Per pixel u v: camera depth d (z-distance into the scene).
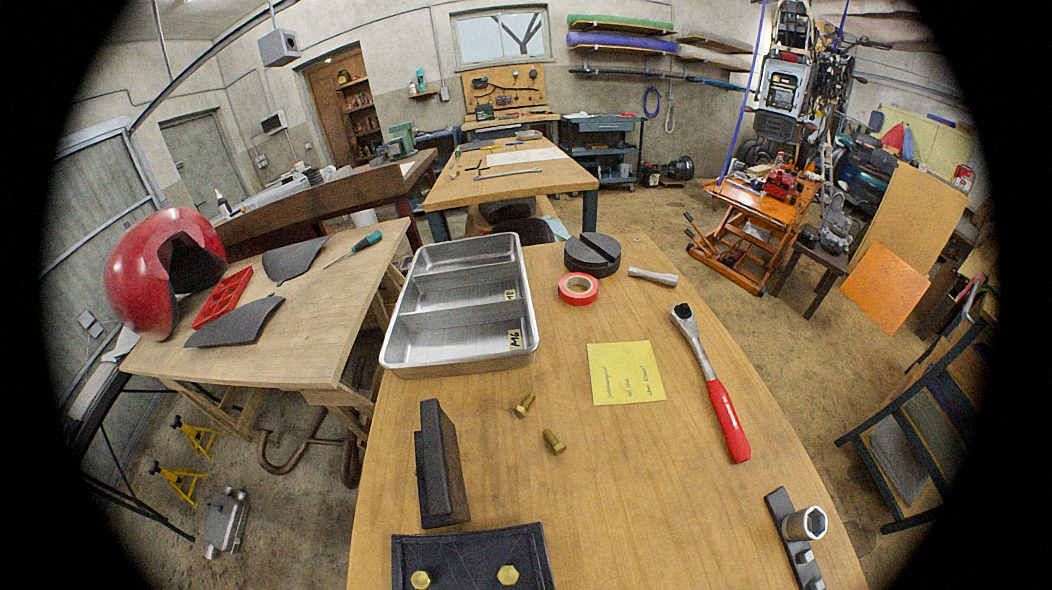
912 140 1.124
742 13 1.699
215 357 0.393
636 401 0.231
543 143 1.142
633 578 0.115
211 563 0.352
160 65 0.754
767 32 1.786
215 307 0.515
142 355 0.387
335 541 0.606
